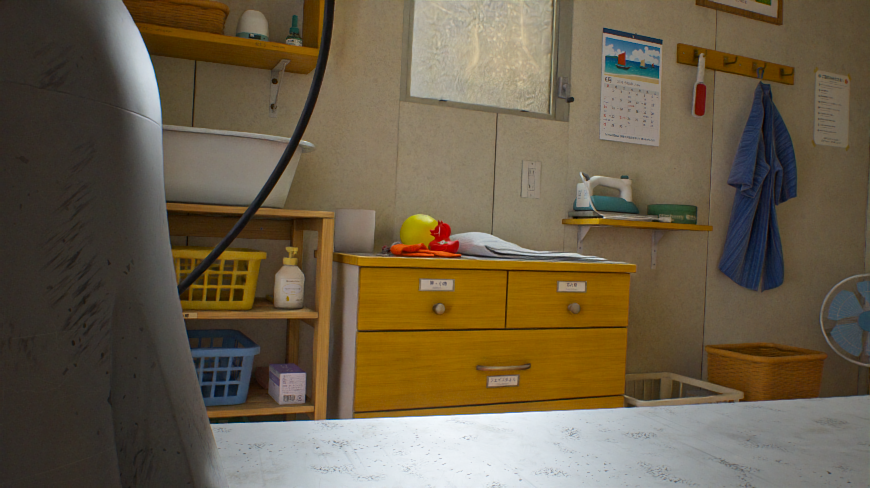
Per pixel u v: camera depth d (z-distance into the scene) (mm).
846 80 2876
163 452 204
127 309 195
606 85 2369
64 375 168
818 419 518
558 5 2300
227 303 1582
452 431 450
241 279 1842
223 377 1845
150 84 222
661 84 2474
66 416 166
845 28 2871
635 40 2417
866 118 2937
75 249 177
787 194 2594
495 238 1889
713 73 2573
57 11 178
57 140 175
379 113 2051
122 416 193
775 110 2582
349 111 2014
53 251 171
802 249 2790
